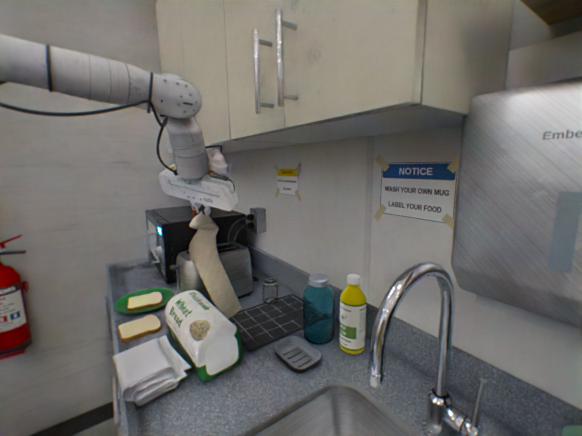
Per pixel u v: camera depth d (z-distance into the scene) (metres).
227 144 1.006
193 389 0.647
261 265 1.360
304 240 1.077
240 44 0.731
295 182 1.082
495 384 0.558
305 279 1.065
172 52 1.290
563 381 0.486
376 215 0.778
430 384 0.654
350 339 0.753
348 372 0.695
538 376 0.515
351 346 0.755
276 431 0.563
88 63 0.426
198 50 1.000
